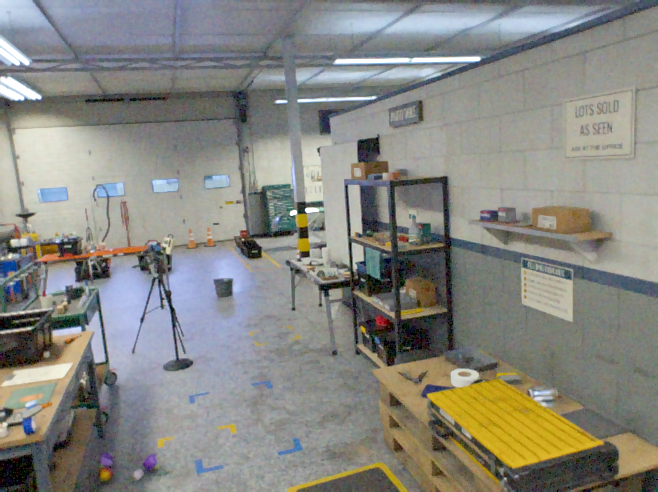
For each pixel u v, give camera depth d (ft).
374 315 18.197
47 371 9.265
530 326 10.025
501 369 10.179
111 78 33.170
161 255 31.050
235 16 21.716
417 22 24.871
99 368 14.405
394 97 14.643
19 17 19.787
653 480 7.691
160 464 10.586
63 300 12.978
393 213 12.046
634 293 7.638
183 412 12.813
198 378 14.858
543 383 9.851
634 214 7.479
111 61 26.707
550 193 9.081
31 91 34.385
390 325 15.057
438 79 12.169
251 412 12.550
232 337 18.268
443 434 7.886
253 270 29.952
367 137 16.922
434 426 8.107
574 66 8.233
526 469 6.391
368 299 14.446
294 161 26.360
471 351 11.272
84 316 12.333
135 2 19.056
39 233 39.165
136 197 40.806
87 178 39.618
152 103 40.409
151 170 40.863
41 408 7.052
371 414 12.016
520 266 10.109
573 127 8.366
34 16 19.800
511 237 10.276
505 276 10.612
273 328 18.943
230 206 42.999
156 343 18.225
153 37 24.068
